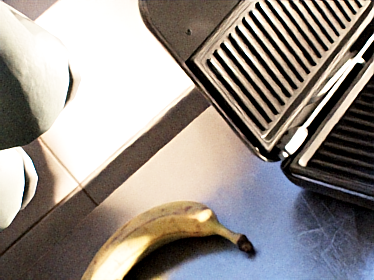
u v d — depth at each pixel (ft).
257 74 2.553
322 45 2.678
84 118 3.336
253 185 2.768
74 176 3.409
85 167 3.417
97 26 3.220
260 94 2.562
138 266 2.774
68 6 3.133
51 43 0.316
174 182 2.979
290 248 2.500
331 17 2.694
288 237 2.534
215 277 2.570
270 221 2.618
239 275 2.527
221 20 2.455
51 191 3.380
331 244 2.430
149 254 2.788
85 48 3.229
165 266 2.711
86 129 3.358
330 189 2.415
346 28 2.729
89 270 2.707
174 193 2.938
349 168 2.445
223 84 2.491
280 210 2.629
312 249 2.454
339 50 2.691
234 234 2.577
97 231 3.005
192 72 2.425
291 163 2.544
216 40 2.443
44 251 3.464
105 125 3.393
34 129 0.315
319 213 2.538
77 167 3.399
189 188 2.917
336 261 2.377
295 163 2.539
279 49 2.582
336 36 2.708
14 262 3.413
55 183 3.376
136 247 2.703
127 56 3.329
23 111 0.306
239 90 2.522
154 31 2.344
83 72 3.262
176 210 2.695
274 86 2.588
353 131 2.528
